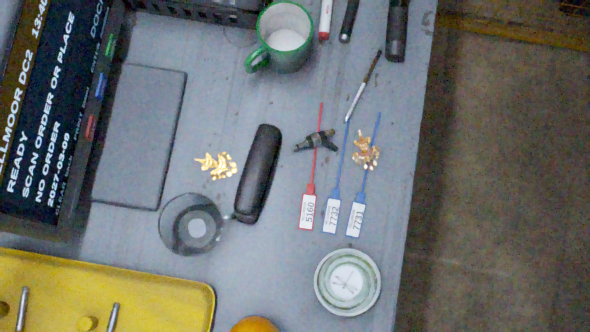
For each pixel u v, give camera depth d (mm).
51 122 719
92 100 841
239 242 920
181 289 902
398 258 918
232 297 904
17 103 629
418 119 960
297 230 924
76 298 899
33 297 898
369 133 955
